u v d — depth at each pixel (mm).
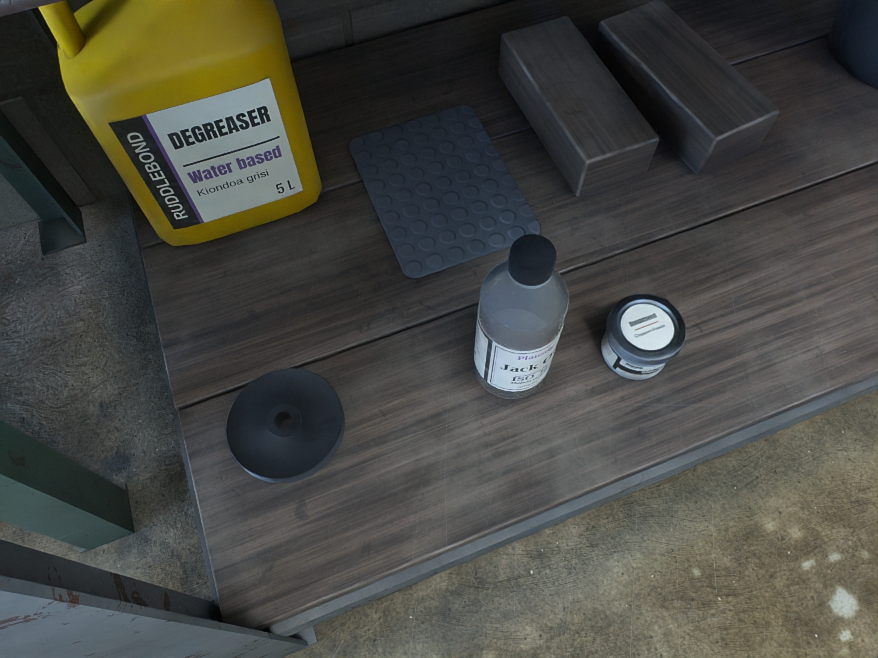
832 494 730
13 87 760
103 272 889
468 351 645
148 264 702
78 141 851
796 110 789
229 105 574
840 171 743
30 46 728
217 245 712
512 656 660
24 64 742
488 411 615
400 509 574
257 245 711
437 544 559
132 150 578
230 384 633
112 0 543
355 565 552
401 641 668
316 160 766
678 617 674
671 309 603
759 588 685
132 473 757
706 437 599
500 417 612
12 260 902
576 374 631
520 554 706
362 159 759
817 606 676
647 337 592
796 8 877
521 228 708
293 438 589
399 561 553
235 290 684
